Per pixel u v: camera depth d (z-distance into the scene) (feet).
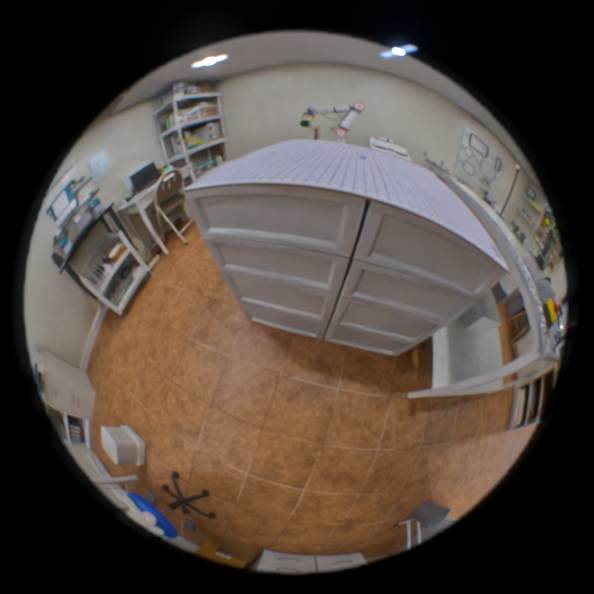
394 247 1.211
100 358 2.773
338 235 1.304
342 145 2.261
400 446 2.055
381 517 0.991
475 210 1.262
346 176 1.066
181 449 2.020
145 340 3.250
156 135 2.703
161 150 3.498
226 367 3.036
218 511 1.211
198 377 2.899
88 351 2.672
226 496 1.534
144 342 3.220
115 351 2.989
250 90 2.901
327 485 1.785
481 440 1.325
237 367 3.043
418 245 1.095
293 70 1.844
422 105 1.669
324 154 1.565
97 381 2.338
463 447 1.505
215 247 1.810
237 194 1.142
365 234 1.168
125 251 3.085
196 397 2.684
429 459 1.688
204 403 2.634
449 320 1.598
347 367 3.013
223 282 4.098
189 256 4.707
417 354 3.027
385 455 2.008
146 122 1.718
